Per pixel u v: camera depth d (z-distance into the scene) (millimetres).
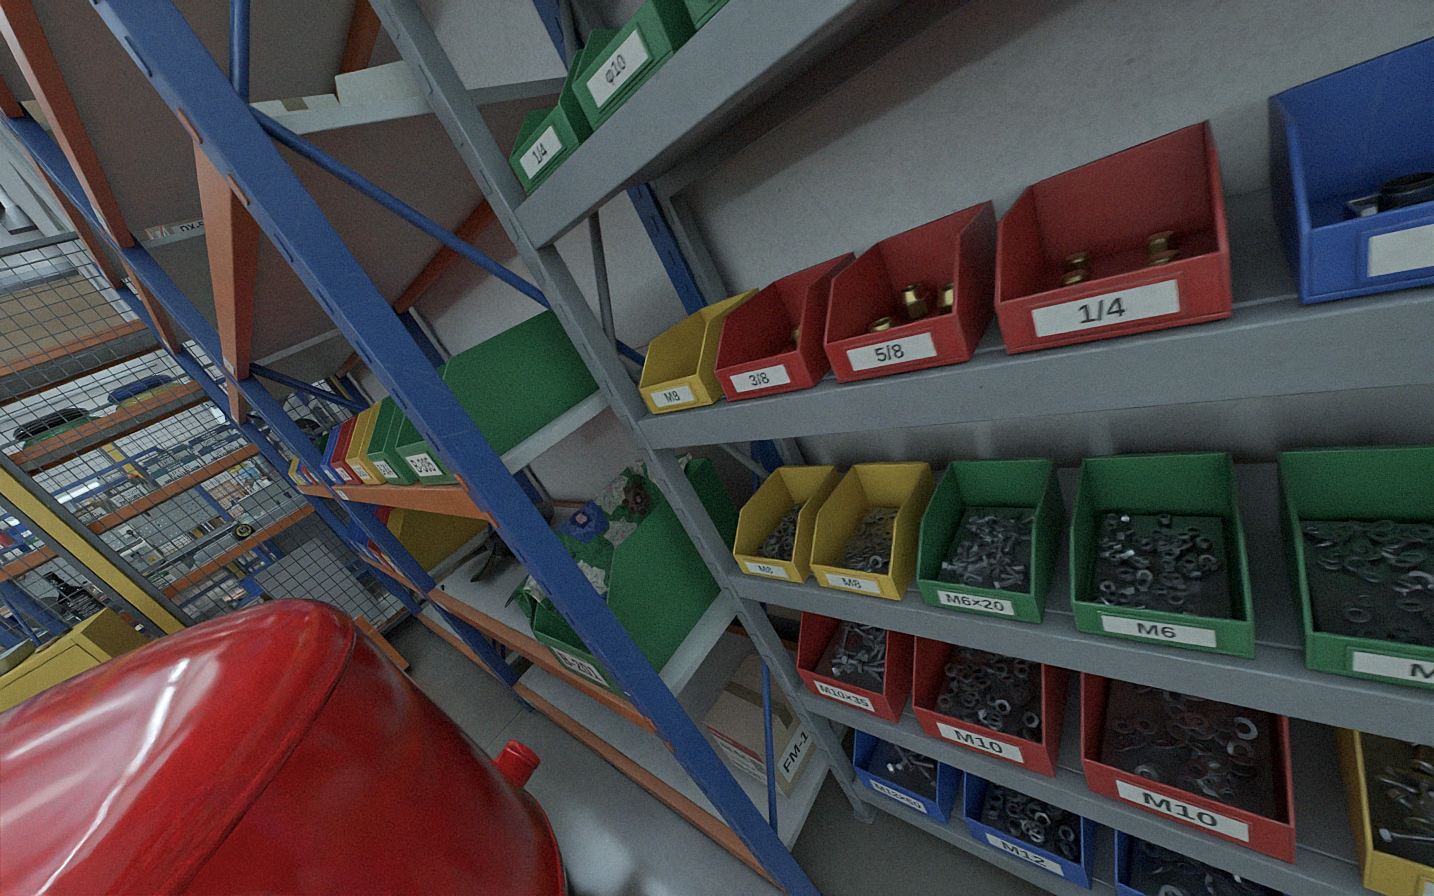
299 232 408
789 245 675
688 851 1042
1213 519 439
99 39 639
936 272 464
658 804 1165
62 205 1282
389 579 2418
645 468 962
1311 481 391
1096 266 375
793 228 658
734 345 513
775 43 290
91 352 1883
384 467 749
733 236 717
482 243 1097
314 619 703
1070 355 296
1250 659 349
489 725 1686
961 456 710
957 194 529
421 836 621
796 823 884
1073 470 586
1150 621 372
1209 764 493
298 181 409
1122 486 477
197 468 2072
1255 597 380
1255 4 354
